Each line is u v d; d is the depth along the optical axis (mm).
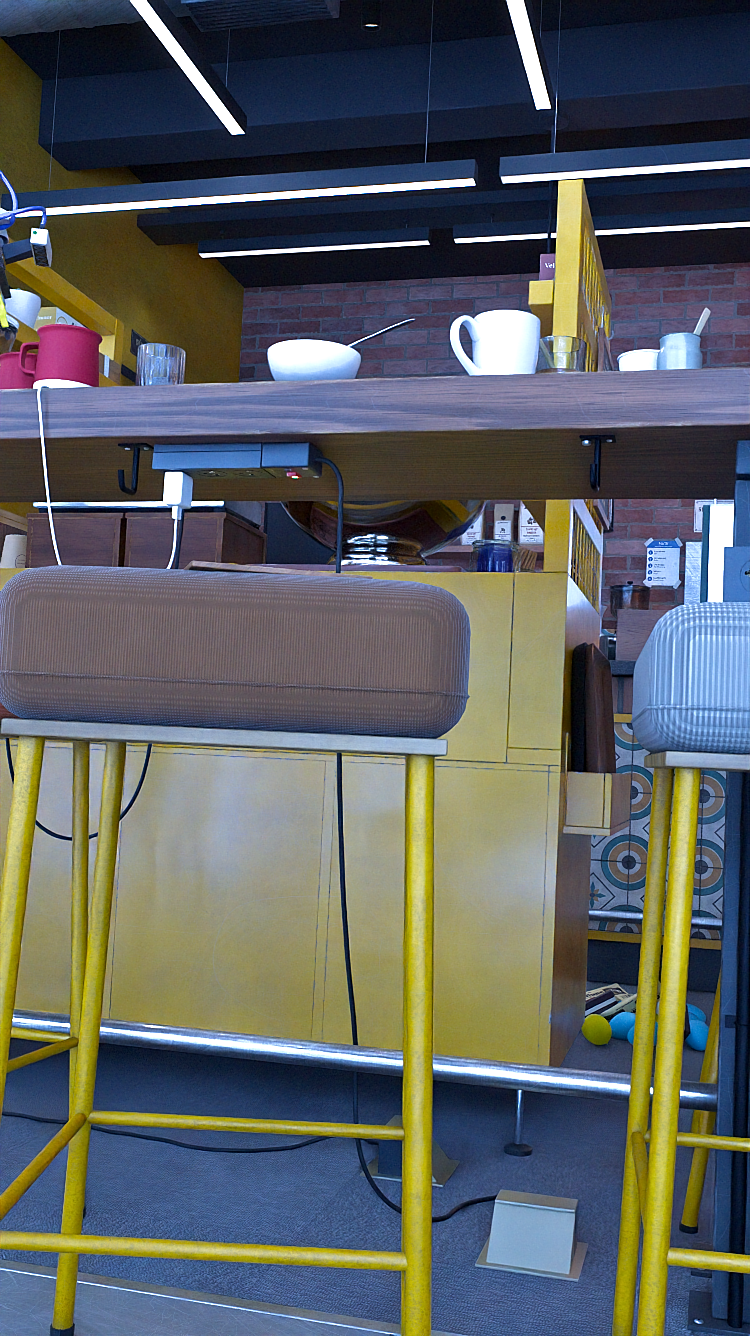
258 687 995
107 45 4428
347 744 1005
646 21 4127
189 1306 1405
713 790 3659
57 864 2211
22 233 4581
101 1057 2513
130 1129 2047
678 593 5979
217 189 3837
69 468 1792
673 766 1044
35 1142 1957
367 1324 1378
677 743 1047
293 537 2651
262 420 1550
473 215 5184
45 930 2207
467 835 2036
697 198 4935
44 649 998
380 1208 1741
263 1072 2456
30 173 4622
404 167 3692
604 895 3712
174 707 1001
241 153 4659
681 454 1549
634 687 1341
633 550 6049
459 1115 2221
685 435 1461
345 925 1635
